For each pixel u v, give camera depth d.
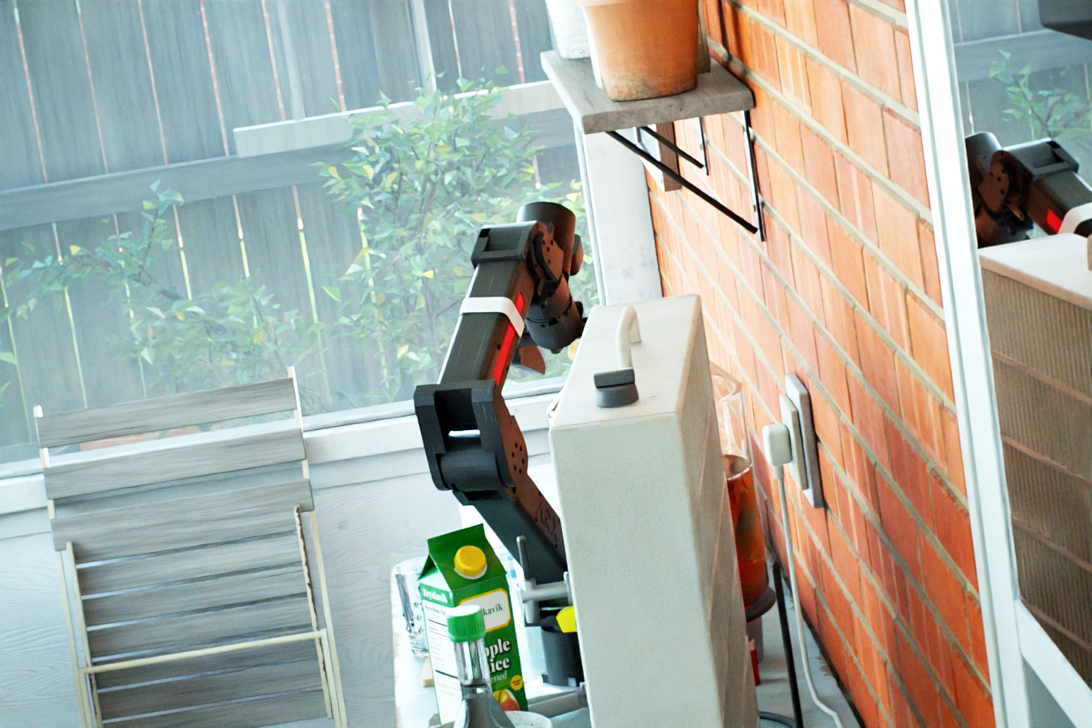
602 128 3.278
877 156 2.476
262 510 5.023
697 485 2.559
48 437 5.029
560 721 3.330
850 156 2.654
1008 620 2.217
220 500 5.030
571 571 2.453
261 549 5.030
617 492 2.437
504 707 3.223
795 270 3.167
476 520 4.660
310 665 5.055
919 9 2.190
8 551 5.097
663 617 2.454
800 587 3.611
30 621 5.120
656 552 2.444
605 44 3.329
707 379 2.873
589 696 2.473
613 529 2.443
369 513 5.121
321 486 5.101
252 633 5.146
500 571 3.211
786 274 3.250
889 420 2.644
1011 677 2.242
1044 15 1.064
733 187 3.663
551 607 3.426
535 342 3.470
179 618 5.036
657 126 4.369
